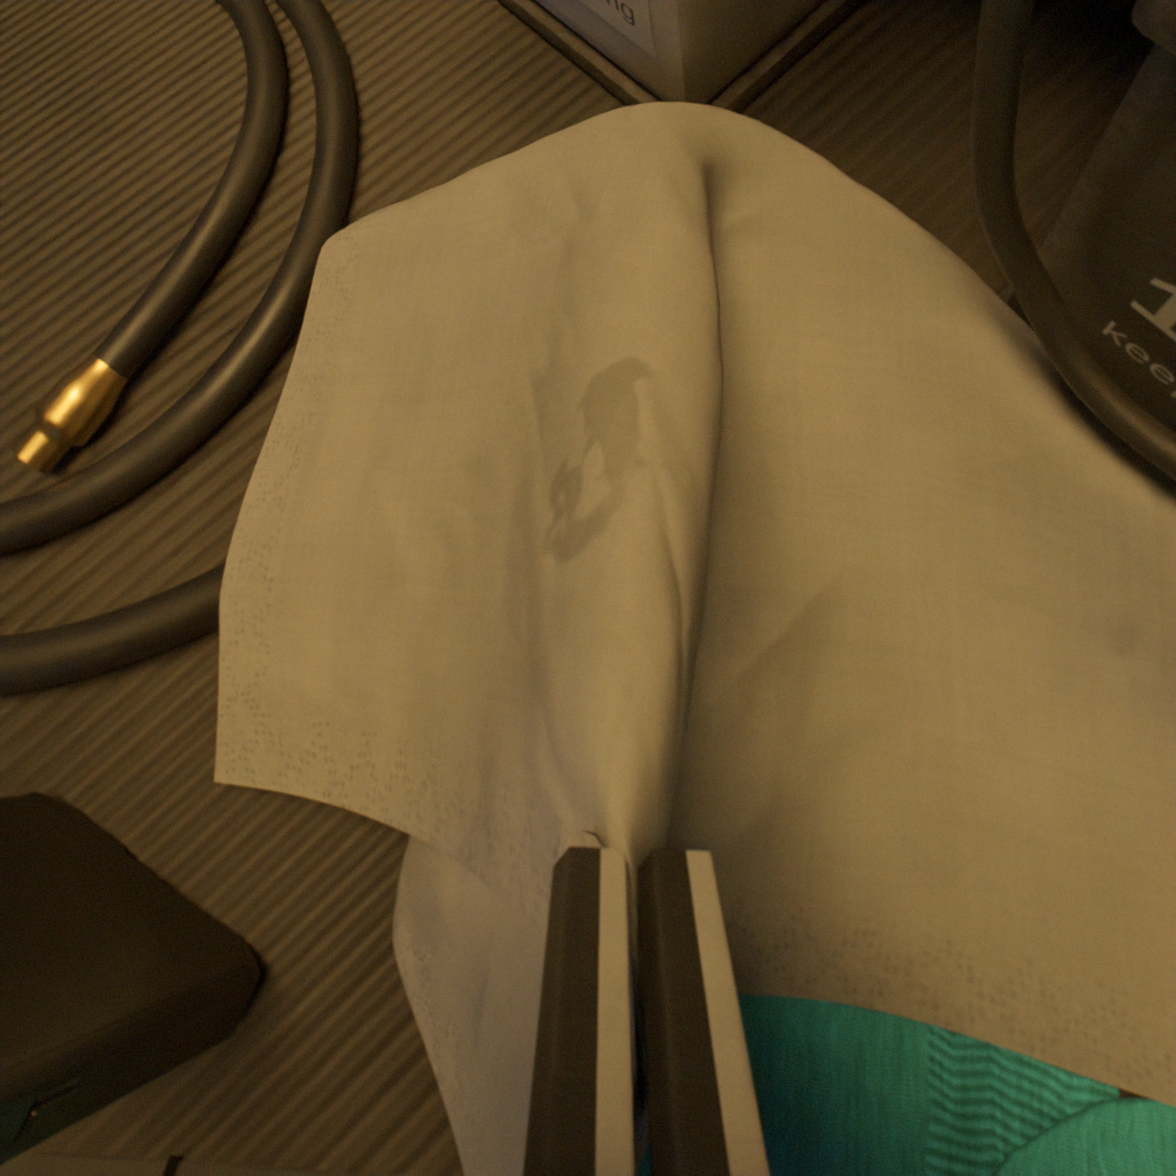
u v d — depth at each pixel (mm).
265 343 303
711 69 304
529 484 204
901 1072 195
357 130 357
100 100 390
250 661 251
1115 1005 195
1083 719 221
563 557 169
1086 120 306
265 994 225
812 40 334
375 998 220
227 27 399
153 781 253
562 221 257
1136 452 221
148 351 313
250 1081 217
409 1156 205
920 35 335
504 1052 182
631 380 189
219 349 318
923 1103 193
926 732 225
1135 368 218
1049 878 208
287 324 308
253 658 251
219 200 334
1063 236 212
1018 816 214
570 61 357
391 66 371
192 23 404
